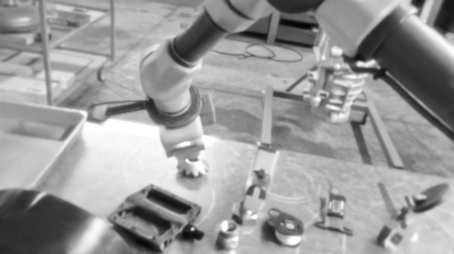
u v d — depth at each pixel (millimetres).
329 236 628
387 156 2330
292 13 303
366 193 743
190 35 390
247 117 2848
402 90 293
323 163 812
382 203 723
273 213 656
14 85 2251
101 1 5049
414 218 698
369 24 272
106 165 704
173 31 4379
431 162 2660
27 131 759
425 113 287
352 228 652
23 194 346
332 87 2322
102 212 603
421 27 273
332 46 2151
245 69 3677
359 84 2327
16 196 345
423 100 280
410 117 3259
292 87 2868
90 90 2866
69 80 2481
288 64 3969
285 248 592
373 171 813
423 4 4135
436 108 274
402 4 276
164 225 586
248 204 563
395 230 612
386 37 276
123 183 668
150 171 707
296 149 2558
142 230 552
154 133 820
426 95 274
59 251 315
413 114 3321
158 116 499
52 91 2131
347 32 283
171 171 716
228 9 345
